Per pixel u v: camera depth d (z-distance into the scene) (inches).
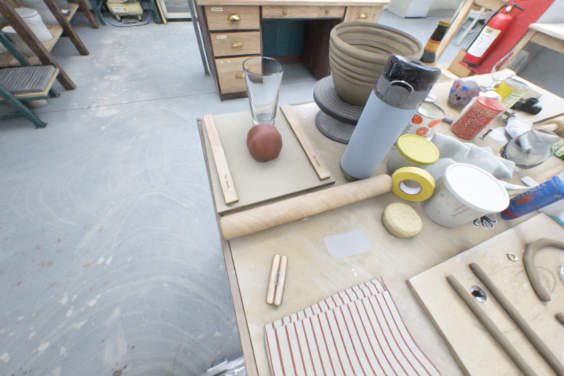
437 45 21.77
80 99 68.42
